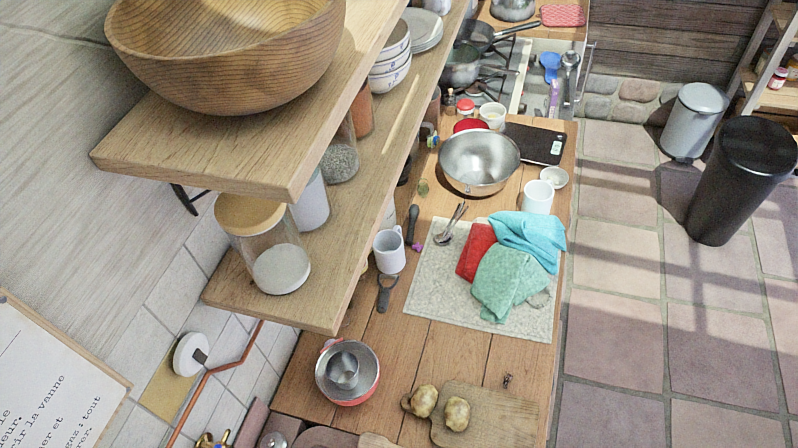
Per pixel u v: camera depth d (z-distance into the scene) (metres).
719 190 2.095
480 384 1.110
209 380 0.868
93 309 0.593
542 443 1.020
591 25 2.562
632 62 2.655
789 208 2.456
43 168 0.499
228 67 0.447
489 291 1.216
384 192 0.909
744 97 2.622
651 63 2.628
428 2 1.273
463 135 1.497
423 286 1.283
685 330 2.090
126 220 0.622
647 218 2.488
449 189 1.498
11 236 0.478
